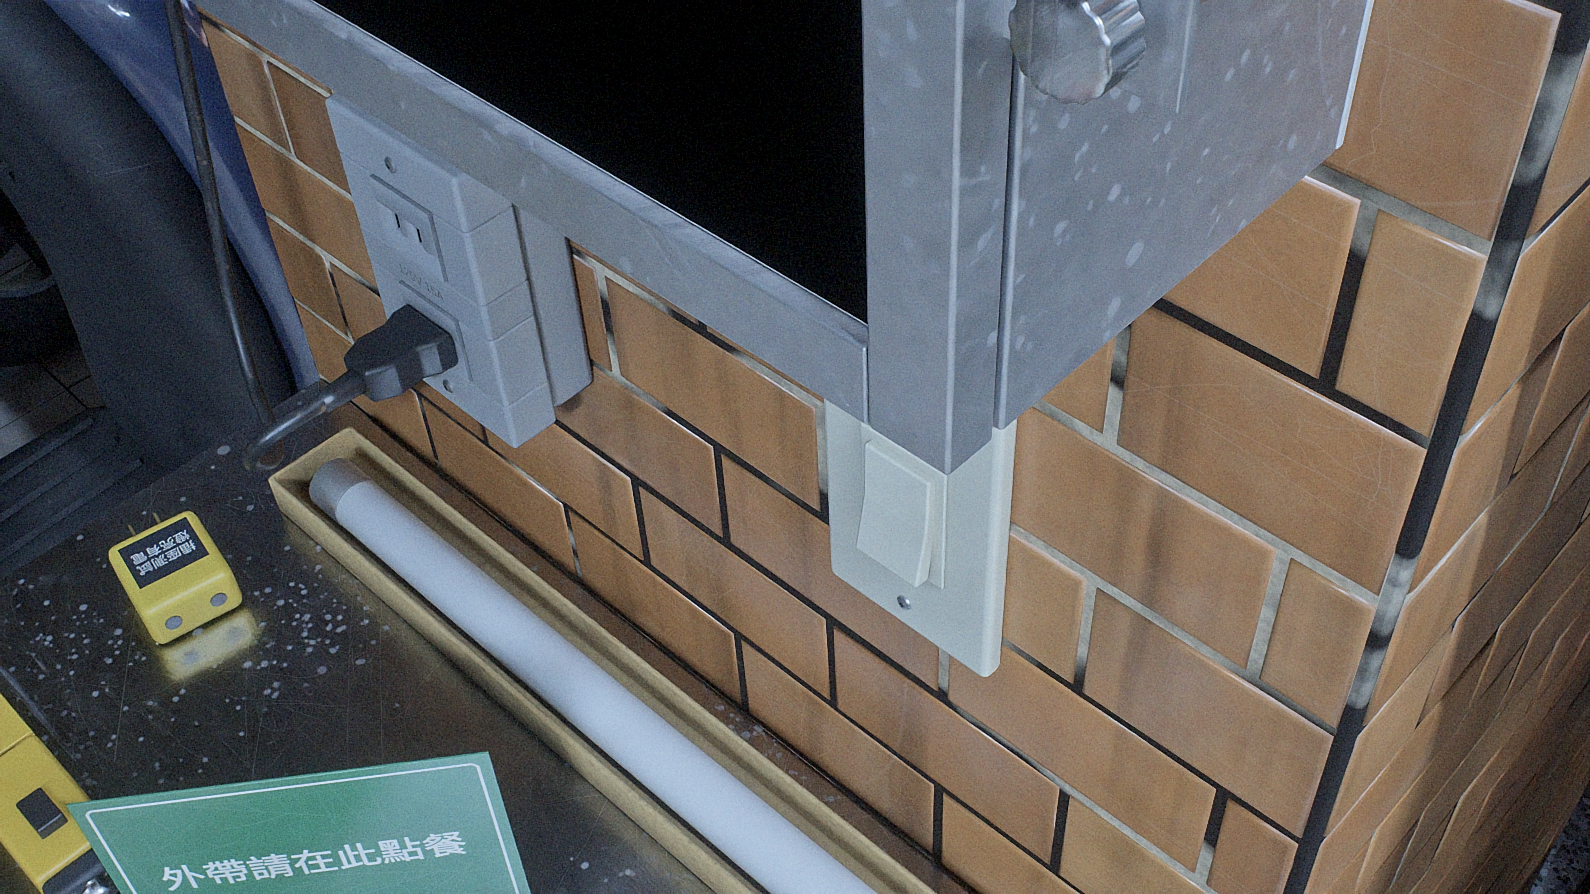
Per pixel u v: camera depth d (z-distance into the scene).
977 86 0.224
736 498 0.615
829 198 0.261
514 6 0.297
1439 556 0.403
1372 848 0.558
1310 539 0.407
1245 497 0.415
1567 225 0.341
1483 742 0.642
